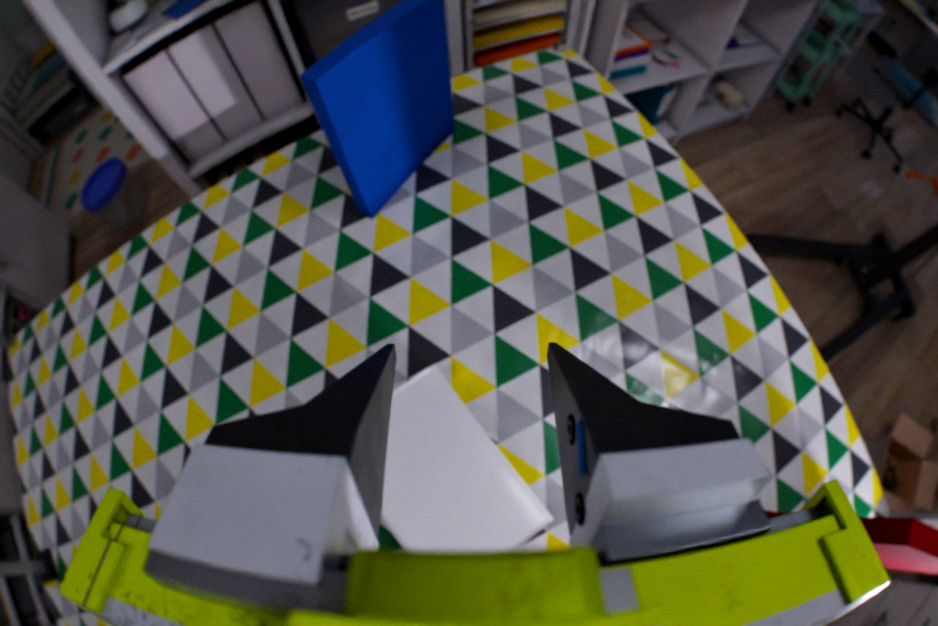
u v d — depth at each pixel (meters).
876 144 1.853
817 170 1.735
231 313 0.564
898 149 1.860
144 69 0.561
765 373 0.520
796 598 0.057
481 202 0.616
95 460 0.484
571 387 0.109
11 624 0.506
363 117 0.456
